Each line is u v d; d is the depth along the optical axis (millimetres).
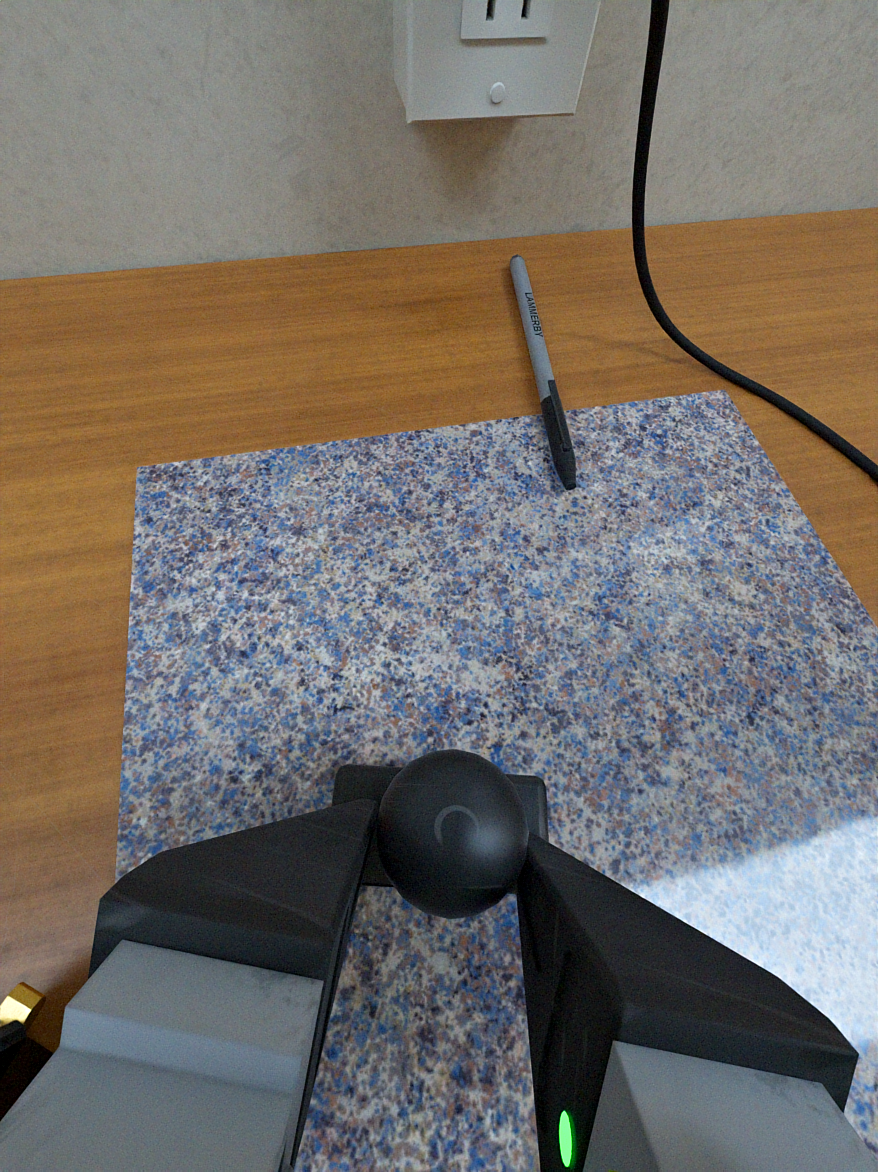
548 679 160
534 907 88
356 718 152
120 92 192
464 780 87
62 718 150
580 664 163
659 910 79
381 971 125
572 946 67
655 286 256
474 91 186
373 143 223
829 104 248
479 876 81
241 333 227
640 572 179
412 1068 117
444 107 188
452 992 124
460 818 82
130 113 198
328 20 186
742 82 232
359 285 246
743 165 265
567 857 98
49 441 196
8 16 170
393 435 203
